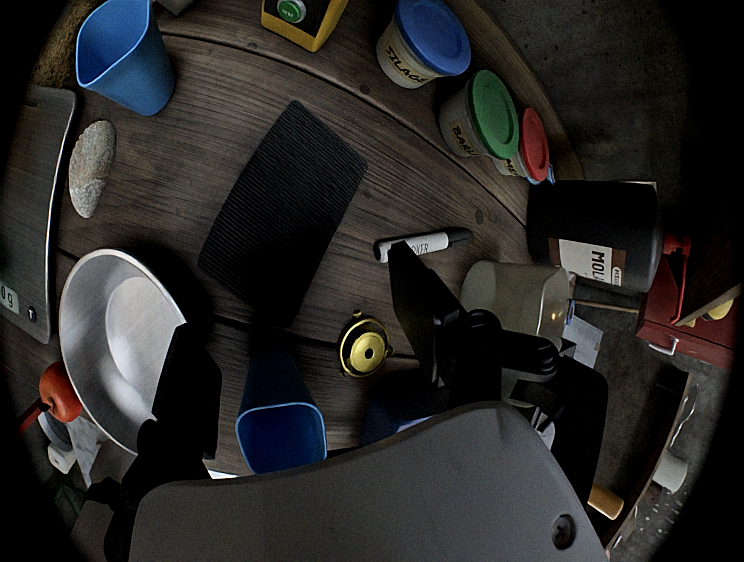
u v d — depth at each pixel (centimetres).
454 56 18.9
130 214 14.2
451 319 6.3
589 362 95.3
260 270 19.1
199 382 7.3
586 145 30.9
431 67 18.1
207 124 16.7
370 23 21.3
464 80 28.2
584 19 11.4
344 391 26.6
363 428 28.0
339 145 22.3
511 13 18.1
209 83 15.8
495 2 17.8
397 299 9.7
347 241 24.4
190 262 17.9
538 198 35.9
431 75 20.7
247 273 18.5
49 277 8.4
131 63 6.5
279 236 19.9
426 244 26.4
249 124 18.5
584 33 13.0
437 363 7.3
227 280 17.7
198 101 15.7
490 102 22.0
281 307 20.1
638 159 21.5
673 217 21.0
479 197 31.8
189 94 15.1
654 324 30.9
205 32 14.0
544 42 19.0
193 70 14.6
